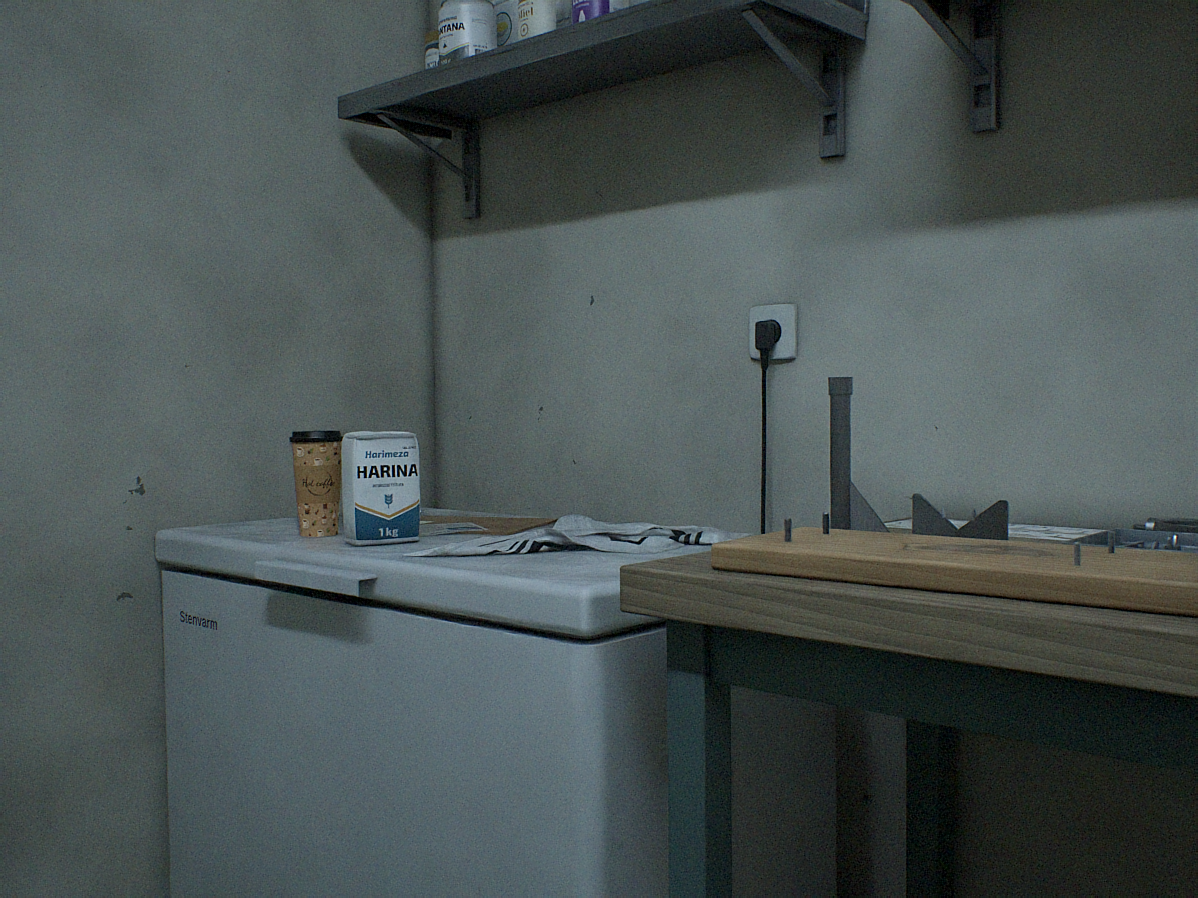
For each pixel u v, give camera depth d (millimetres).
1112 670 906
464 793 1440
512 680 1374
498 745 1395
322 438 1789
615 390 2111
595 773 1309
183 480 2040
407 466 1707
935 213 1685
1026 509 1613
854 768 1811
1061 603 984
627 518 2104
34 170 1845
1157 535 1317
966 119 1649
